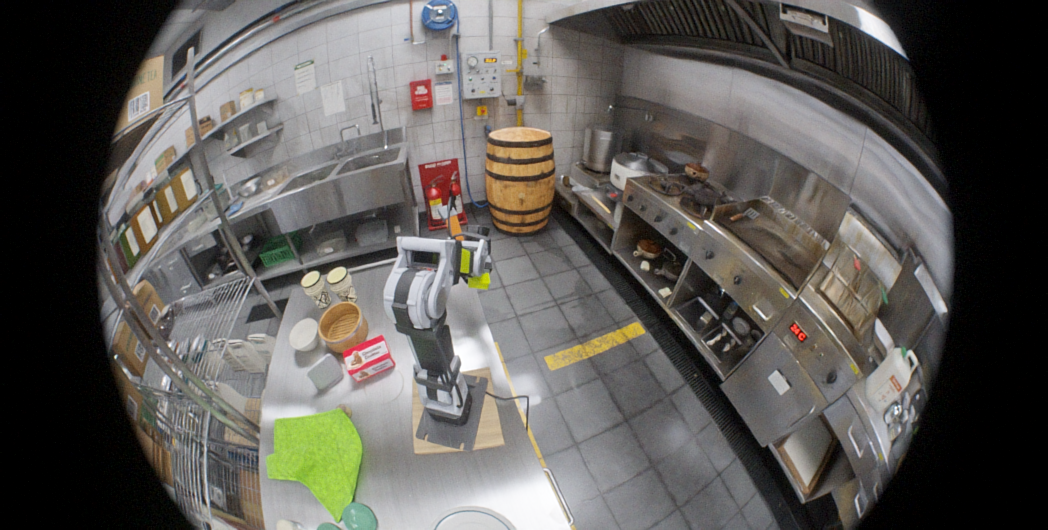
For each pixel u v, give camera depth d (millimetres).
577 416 1213
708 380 1291
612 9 1767
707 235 1127
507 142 1954
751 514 533
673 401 1223
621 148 2524
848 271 655
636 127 2431
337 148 1946
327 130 1824
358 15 1313
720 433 1004
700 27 1214
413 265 384
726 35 1072
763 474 760
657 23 1540
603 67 2360
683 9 1172
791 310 706
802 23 270
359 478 360
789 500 464
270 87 1293
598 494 871
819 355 546
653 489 846
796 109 925
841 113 588
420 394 417
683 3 1118
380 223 2324
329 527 231
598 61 2303
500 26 1832
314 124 1731
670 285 1691
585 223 2365
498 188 2191
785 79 902
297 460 331
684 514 692
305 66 1371
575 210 2466
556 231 2566
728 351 1224
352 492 314
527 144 1954
